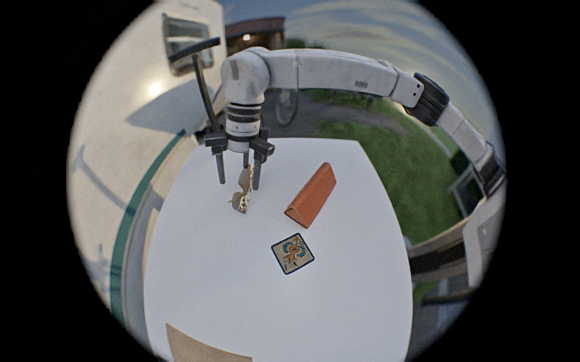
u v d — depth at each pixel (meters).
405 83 0.113
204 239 0.252
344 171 0.392
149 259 0.176
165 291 0.135
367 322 0.115
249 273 0.213
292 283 0.202
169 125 0.497
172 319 0.085
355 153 0.454
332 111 2.554
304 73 0.142
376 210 0.299
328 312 0.153
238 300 0.170
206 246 0.241
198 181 0.368
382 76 0.123
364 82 0.143
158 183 0.453
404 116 3.483
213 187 0.353
